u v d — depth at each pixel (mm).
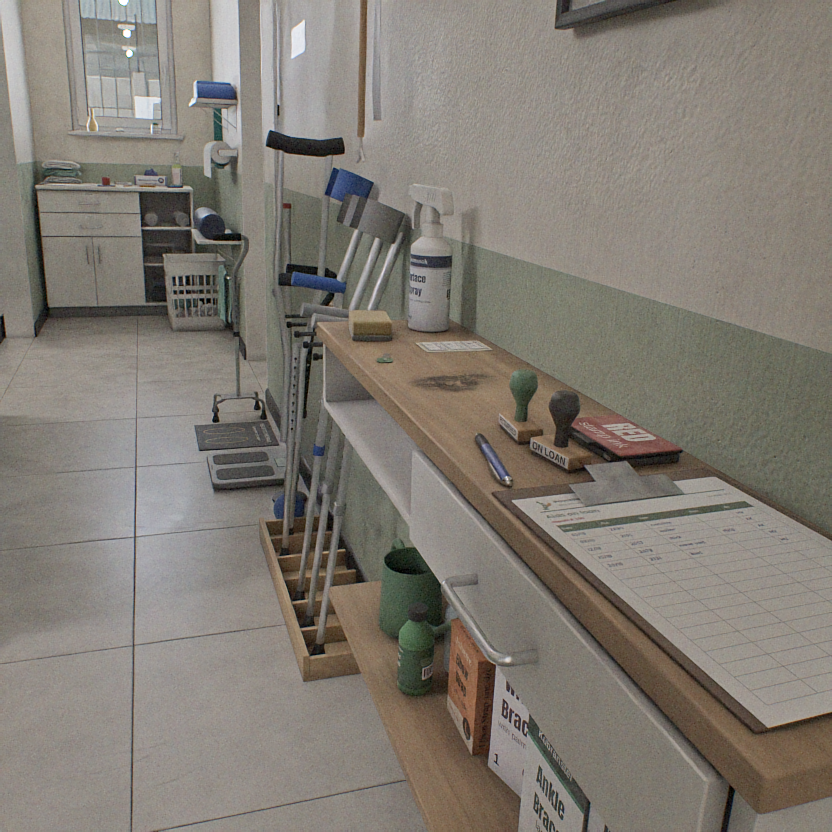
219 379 4244
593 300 983
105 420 3550
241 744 1653
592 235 977
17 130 4805
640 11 858
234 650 1962
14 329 4930
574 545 608
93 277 5508
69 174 5512
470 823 994
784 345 690
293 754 1631
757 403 725
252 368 4480
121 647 1958
